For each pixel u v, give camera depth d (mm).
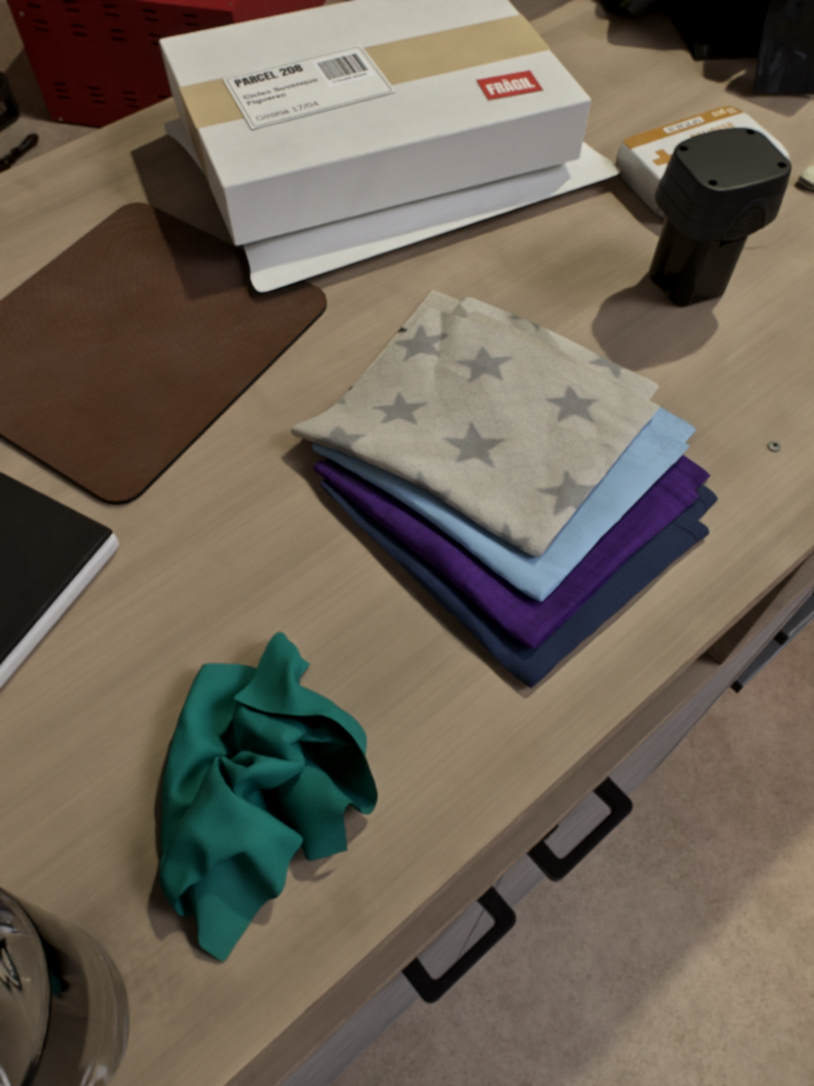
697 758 1382
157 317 488
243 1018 312
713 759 1381
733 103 602
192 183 556
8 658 371
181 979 319
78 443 442
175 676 380
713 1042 1178
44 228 533
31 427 447
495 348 466
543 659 376
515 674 375
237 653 386
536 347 466
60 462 436
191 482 434
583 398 443
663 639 390
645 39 644
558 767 360
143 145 576
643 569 401
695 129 547
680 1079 1156
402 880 337
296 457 443
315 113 495
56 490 432
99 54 2052
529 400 440
